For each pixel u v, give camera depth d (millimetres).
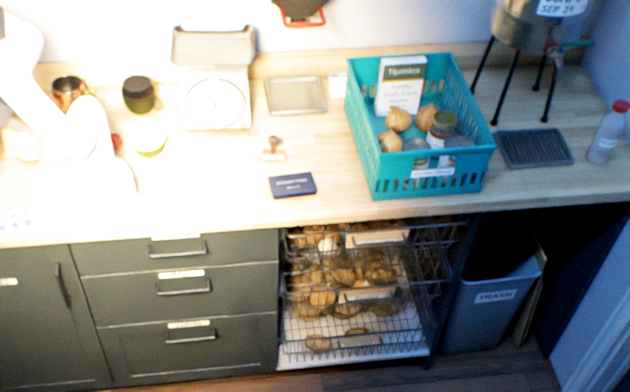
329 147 1996
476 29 2152
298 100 2110
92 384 2380
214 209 1835
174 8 1971
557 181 1946
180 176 1905
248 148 1981
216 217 1821
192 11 1985
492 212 2579
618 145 2045
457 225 2071
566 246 2443
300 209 1848
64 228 1780
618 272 2184
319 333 2582
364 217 1877
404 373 2634
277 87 2143
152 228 1804
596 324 2339
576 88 2199
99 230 1785
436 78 2068
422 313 2591
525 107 2134
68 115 1606
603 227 2203
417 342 2546
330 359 2517
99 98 2088
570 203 1943
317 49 2125
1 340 2131
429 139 1942
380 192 1850
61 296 2008
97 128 1625
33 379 2318
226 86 1901
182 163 1936
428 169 1811
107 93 2103
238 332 2263
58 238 1787
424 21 2107
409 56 1995
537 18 1801
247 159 1954
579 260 2365
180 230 1823
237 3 1984
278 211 1841
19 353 2195
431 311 2451
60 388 2373
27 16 1933
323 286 2271
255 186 1891
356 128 1975
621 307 2161
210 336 2196
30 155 1877
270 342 2323
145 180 1892
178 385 2570
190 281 2025
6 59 1436
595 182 1949
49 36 1987
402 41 2151
